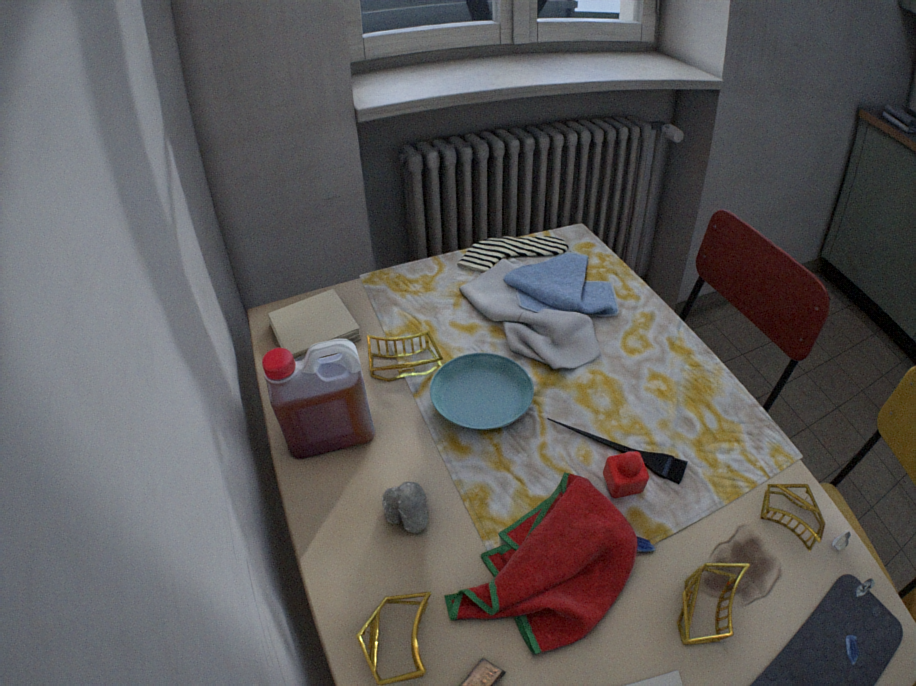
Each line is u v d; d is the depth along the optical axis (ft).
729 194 5.736
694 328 6.685
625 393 2.687
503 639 1.831
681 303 6.646
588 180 5.332
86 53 1.050
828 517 2.055
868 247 6.274
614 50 5.190
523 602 1.880
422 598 1.966
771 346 6.399
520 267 3.375
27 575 0.465
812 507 2.045
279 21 3.082
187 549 1.165
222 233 3.958
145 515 0.975
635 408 2.614
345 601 1.954
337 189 4.113
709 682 1.606
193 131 3.243
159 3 2.218
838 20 4.481
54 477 0.637
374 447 2.505
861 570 1.819
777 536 2.031
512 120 4.969
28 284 0.687
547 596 1.886
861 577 1.794
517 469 2.392
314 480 2.374
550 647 1.767
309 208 4.126
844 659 1.521
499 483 2.343
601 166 5.270
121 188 1.356
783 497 2.172
